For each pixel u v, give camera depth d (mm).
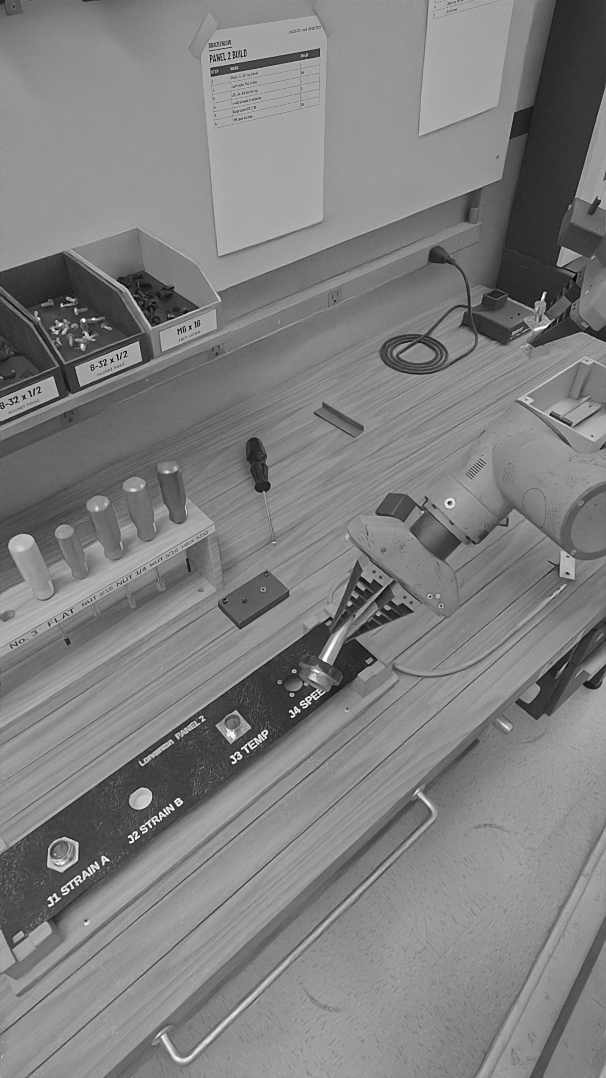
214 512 1084
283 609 953
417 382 1323
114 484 1130
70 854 675
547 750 1756
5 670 888
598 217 844
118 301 807
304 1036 1352
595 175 1377
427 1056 1329
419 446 1192
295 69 948
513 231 1538
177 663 894
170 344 835
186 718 827
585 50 1243
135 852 722
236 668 889
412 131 1159
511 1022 1254
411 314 1515
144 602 948
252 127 954
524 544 1034
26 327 762
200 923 688
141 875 707
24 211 819
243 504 1096
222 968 667
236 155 962
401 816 1458
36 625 764
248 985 1411
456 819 1638
